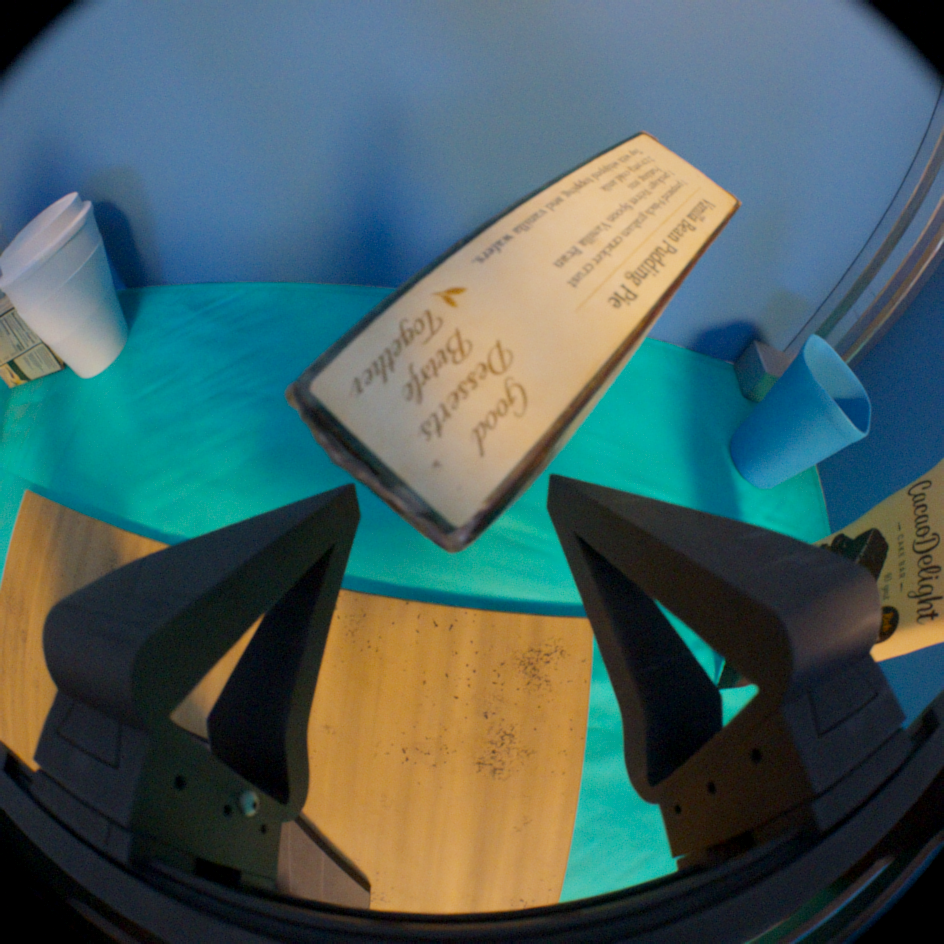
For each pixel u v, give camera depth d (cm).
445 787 14.0
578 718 16.0
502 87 14.6
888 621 7.8
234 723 5.4
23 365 18.6
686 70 11.1
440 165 19.4
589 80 13.4
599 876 12.2
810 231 17.1
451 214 22.5
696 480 23.8
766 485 23.1
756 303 24.0
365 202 21.8
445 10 10.3
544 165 18.8
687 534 5.3
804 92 8.8
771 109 11.0
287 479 20.6
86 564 15.4
